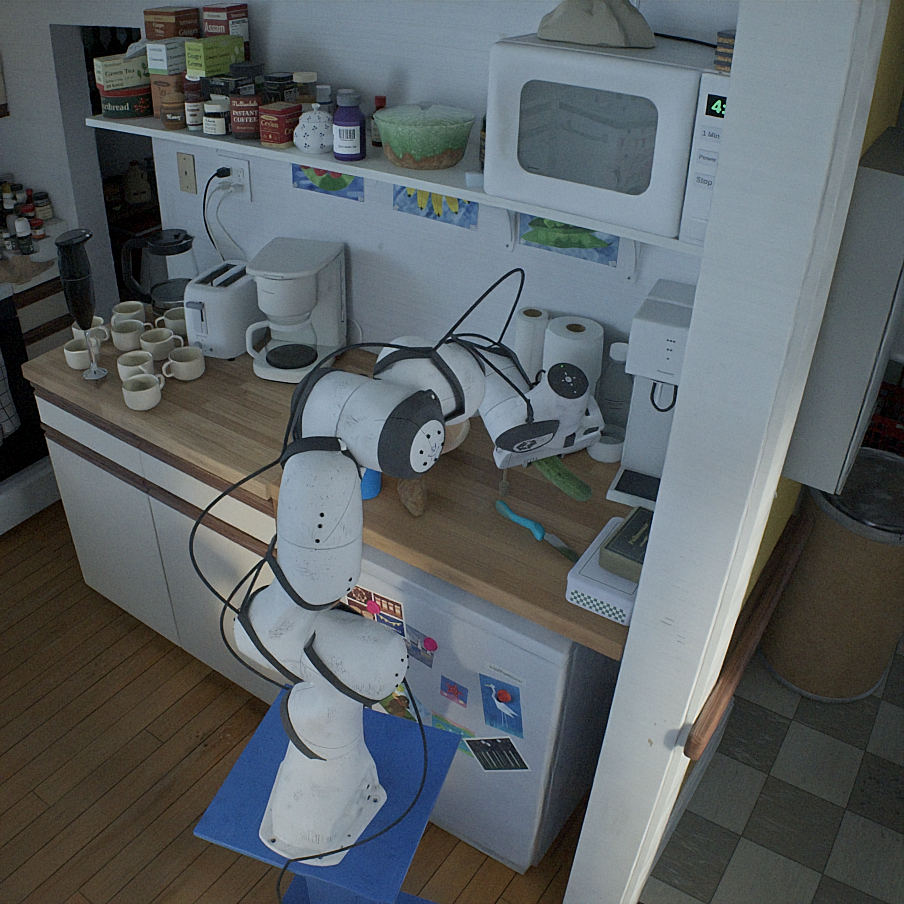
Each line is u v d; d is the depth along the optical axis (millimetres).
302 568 1086
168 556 2256
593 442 1636
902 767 2257
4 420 2711
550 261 1881
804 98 874
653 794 1522
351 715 1222
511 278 1960
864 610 2263
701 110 1206
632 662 1402
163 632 2500
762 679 2553
